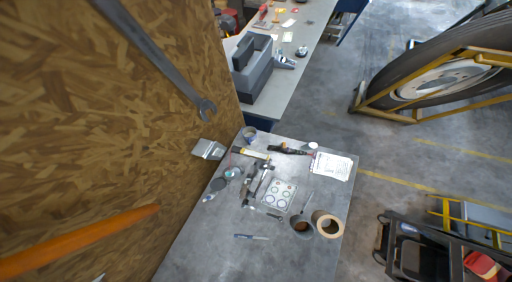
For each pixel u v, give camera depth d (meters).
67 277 0.156
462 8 2.447
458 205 1.254
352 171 0.527
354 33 2.218
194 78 0.201
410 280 0.939
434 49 0.885
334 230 0.427
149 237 0.292
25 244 0.109
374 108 1.665
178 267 0.423
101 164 0.135
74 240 0.099
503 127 1.546
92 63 0.098
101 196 0.150
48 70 0.082
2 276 0.072
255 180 0.519
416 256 0.984
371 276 1.072
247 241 0.446
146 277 0.379
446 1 2.540
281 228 0.459
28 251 0.083
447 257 0.943
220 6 1.924
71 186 0.120
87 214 0.145
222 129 0.406
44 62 0.080
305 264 0.422
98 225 0.118
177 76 0.121
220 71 0.256
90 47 0.094
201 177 0.427
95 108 0.111
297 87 1.805
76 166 0.117
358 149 1.469
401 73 1.090
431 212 1.196
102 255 0.191
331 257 0.428
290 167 0.536
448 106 1.662
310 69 1.926
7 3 0.064
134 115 0.143
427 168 1.383
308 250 0.435
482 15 1.376
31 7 0.069
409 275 0.894
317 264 0.422
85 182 0.129
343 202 0.487
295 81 0.641
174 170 0.264
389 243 1.021
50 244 0.090
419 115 1.443
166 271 0.420
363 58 1.996
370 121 1.597
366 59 1.987
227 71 0.279
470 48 0.712
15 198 0.093
